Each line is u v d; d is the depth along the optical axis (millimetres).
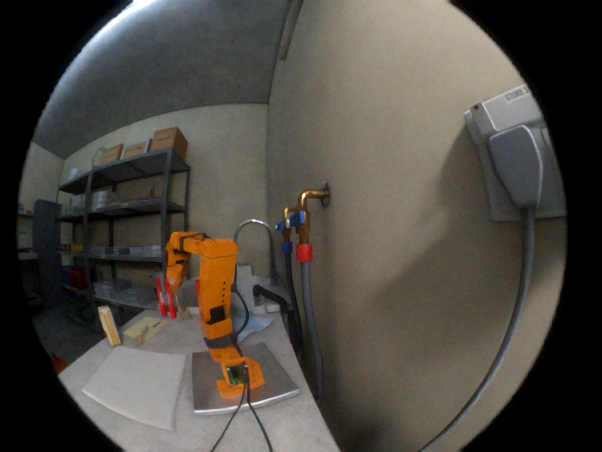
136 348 234
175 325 408
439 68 57
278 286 882
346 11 114
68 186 790
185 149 1456
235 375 170
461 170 77
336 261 299
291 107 595
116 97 790
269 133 1635
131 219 1414
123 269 1355
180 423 93
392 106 132
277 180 1046
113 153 990
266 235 1744
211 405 146
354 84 185
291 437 109
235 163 1704
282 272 961
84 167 1138
